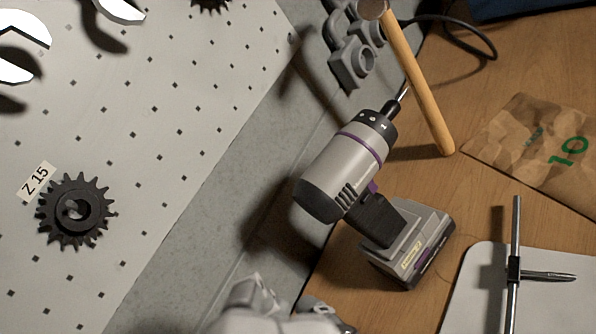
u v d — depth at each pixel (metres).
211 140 0.424
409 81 0.470
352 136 0.355
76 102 0.321
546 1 0.591
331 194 0.340
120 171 0.353
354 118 0.377
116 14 0.291
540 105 0.501
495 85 0.586
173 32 0.383
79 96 0.322
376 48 0.627
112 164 0.347
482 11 0.679
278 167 0.526
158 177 0.381
